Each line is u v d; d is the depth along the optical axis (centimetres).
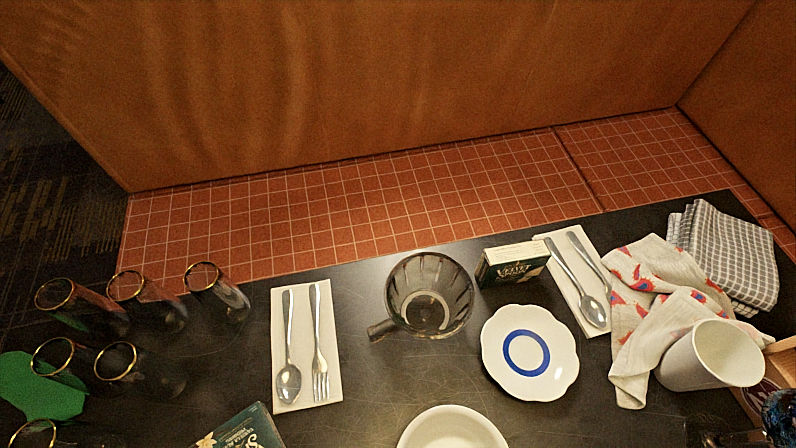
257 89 96.0
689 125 137.8
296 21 84.5
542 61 108.7
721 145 127.8
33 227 162.7
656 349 59.8
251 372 61.7
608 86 123.1
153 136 100.7
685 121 138.8
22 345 63.6
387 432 57.4
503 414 58.9
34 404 58.1
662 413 59.2
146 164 107.8
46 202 169.8
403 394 60.2
